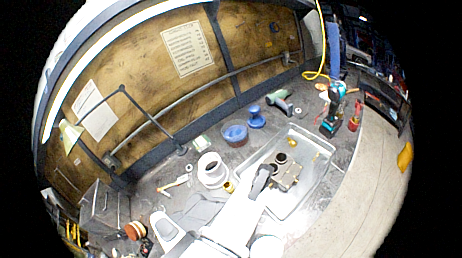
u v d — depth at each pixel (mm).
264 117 624
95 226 191
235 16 444
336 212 640
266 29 565
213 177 412
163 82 489
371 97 961
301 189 327
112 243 270
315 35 839
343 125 408
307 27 722
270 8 465
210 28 442
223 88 668
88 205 222
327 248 420
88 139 355
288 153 446
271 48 667
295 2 335
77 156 317
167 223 100
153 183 560
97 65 248
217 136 667
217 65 577
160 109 546
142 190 543
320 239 543
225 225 102
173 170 587
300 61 880
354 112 415
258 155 471
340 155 331
